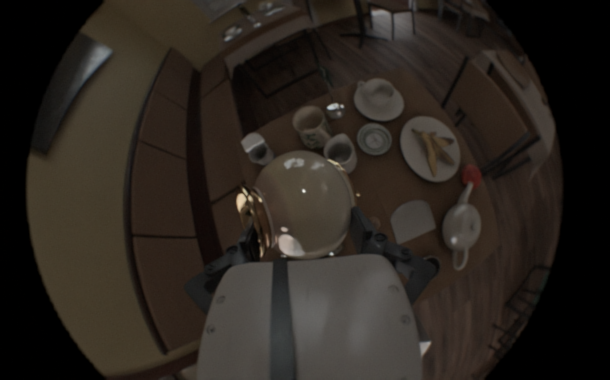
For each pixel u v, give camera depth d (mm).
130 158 586
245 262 104
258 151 536
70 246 177
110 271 334
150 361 224
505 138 264
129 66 621
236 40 909
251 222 145
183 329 451
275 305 61
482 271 630
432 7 939
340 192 138
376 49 1308
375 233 114
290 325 50
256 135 478
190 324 499
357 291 65
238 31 942
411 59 1146
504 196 637
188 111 1250
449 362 427
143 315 349
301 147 525
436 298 768
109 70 430
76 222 243
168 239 655
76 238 222
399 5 810
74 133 255
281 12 839
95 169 398
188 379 1346
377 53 1296
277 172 145
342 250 425
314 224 131
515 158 575
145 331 321
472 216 240
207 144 1134
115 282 332
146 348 261
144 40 745
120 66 528
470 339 429
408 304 53
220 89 1255
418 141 389
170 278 558
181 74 1212
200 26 1110
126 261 435
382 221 403
